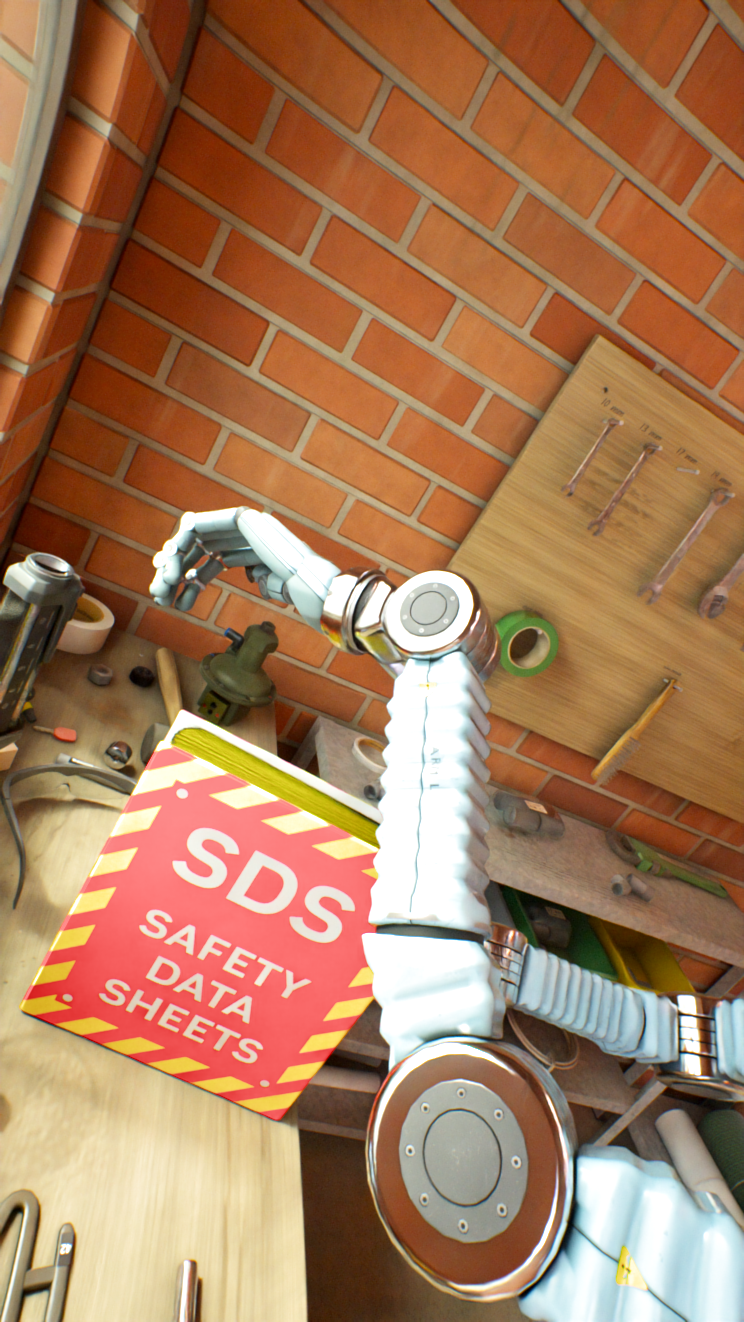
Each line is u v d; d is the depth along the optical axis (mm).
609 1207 317
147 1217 581
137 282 1062
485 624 480
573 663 1452
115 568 1254
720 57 1051
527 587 1357
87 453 1162
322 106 1000
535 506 1283
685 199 1122
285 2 950
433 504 1283
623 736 1520
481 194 1076
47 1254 539
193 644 1344
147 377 1126
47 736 967
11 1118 588
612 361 1186
